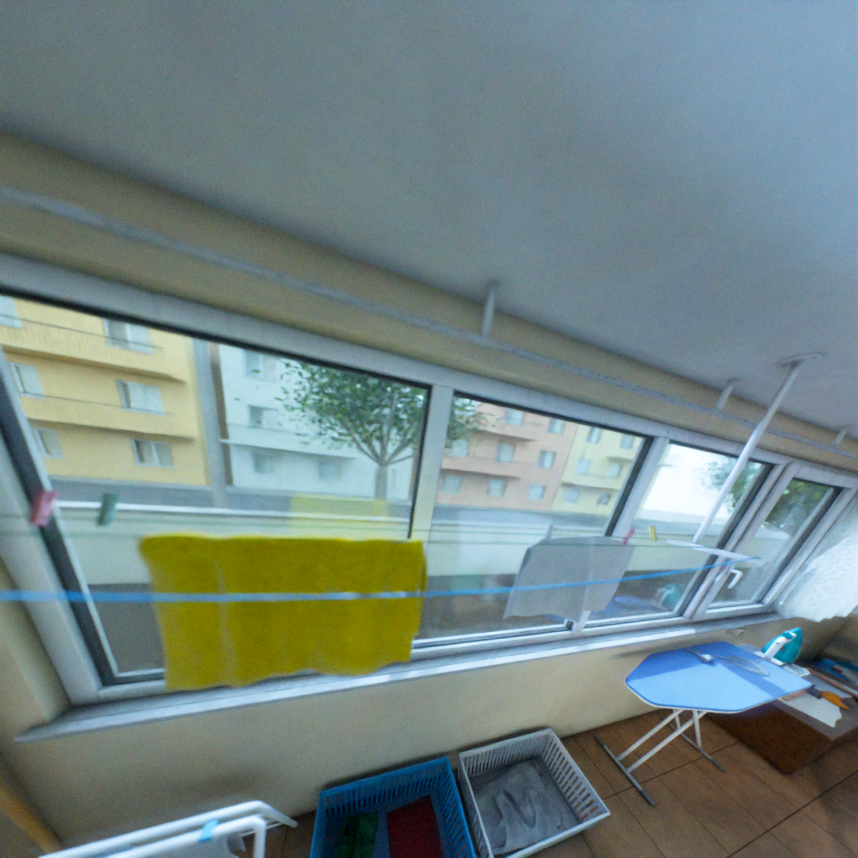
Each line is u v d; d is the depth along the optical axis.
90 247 0.374
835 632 2.316
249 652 0.416
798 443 1.060
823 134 0.252
